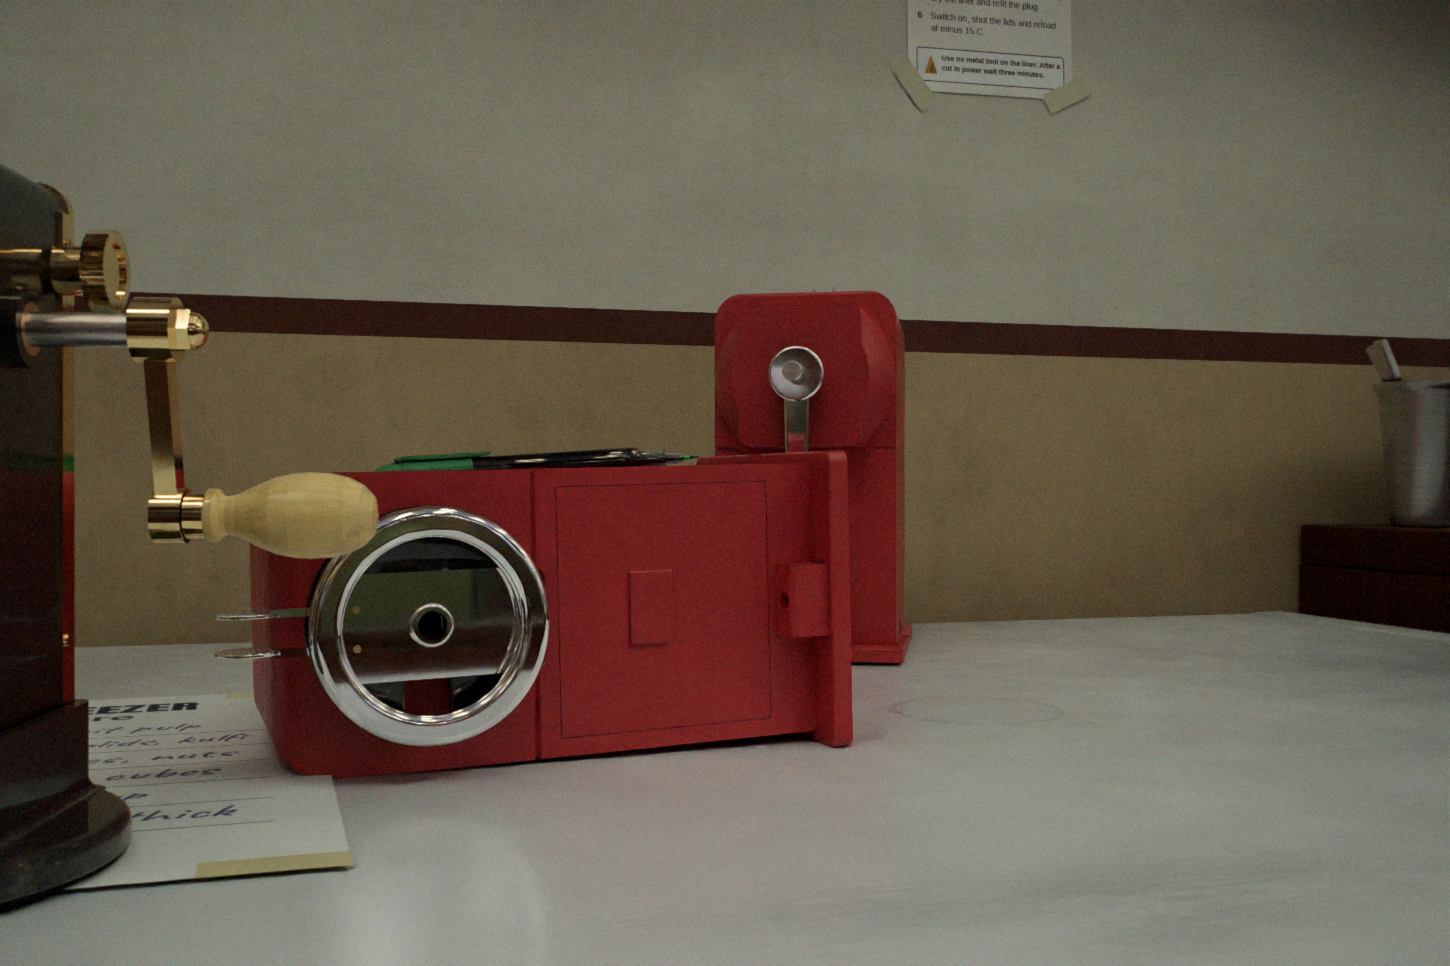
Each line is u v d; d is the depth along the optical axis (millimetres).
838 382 661
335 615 386
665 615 444
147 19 799
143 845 327
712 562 452
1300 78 1012
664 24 882
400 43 838
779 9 903
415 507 398
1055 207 958
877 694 573
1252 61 1001
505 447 855
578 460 534
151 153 800
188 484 806
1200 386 989
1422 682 609
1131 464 974
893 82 925
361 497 320
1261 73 1003
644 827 350
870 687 593
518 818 359
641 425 879
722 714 453
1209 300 992
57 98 787
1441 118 1046
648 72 880
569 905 285
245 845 327
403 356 839
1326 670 649
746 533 456
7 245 306
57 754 323
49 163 785
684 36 886
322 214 826
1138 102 976
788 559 462
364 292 833
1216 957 253
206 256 808
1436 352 1045
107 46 794
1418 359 1041
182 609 805
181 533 317
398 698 407
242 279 814
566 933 267
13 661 309
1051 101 956
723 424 691
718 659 453
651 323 880
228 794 381
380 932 267
